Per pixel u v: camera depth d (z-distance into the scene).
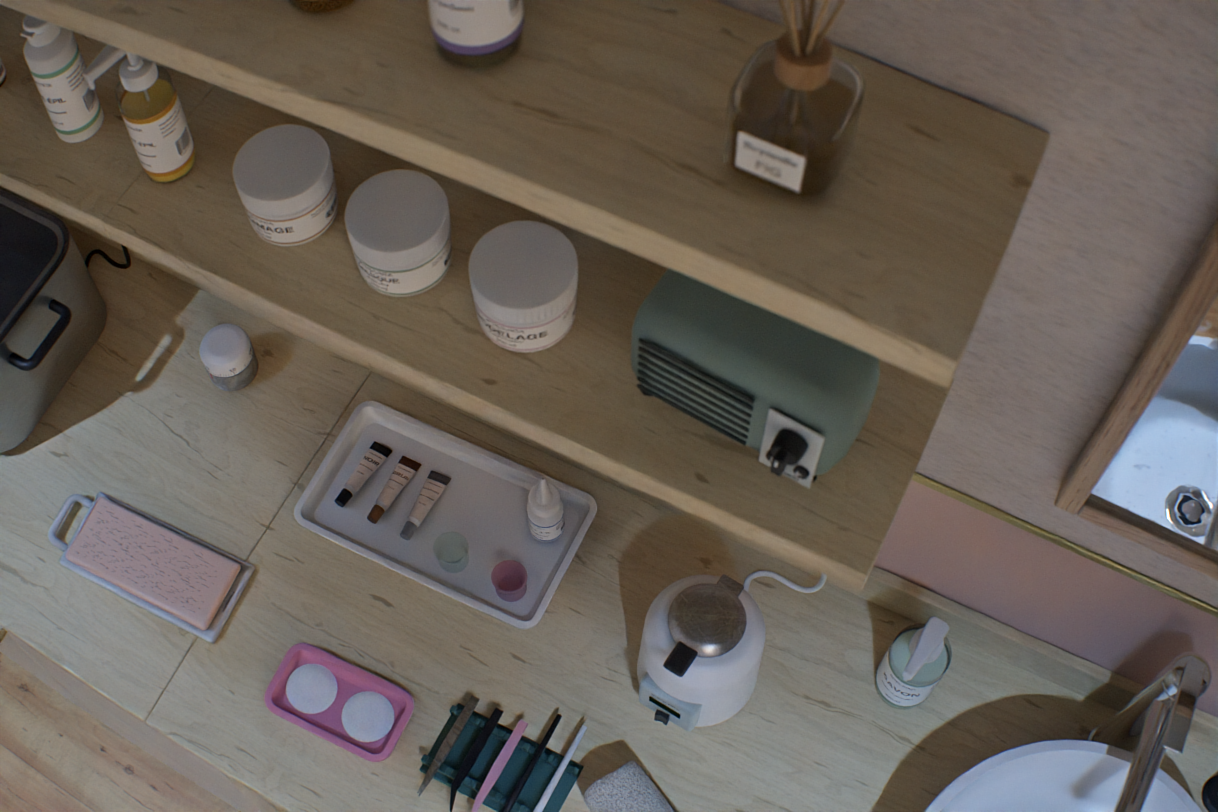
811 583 1.465
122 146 1.192
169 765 2.060
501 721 1.384
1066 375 1.012
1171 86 0.742
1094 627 1.298
